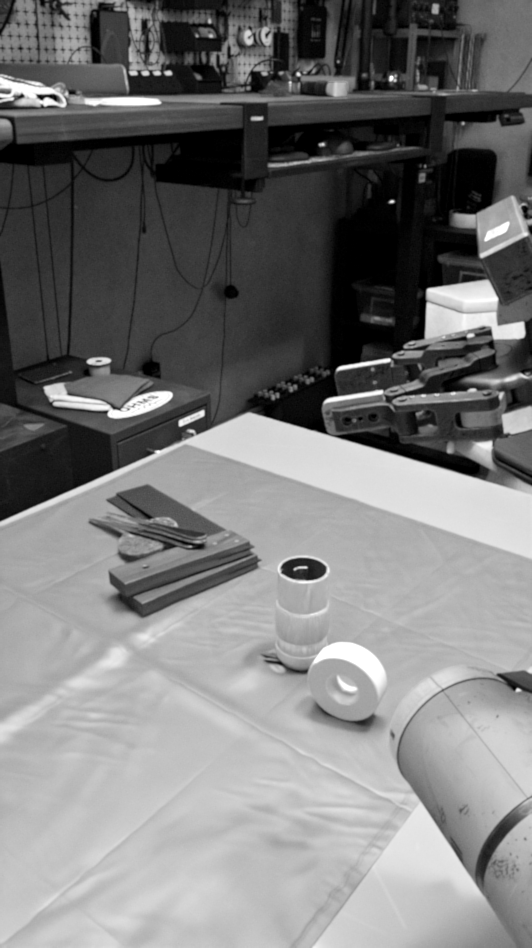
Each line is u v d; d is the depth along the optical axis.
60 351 2.277
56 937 0.598
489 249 0.440
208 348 2.873
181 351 2.767
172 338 2.717
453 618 0.951
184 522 1.107
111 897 0.627
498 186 3.222
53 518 1.154
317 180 3.125
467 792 0.486
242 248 2.881
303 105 1.717
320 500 1.208
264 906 0.622
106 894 0.630
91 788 0.722
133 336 2.575
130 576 0.955
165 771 0.740
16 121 1.206
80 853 0.662
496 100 2.412
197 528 1.087
